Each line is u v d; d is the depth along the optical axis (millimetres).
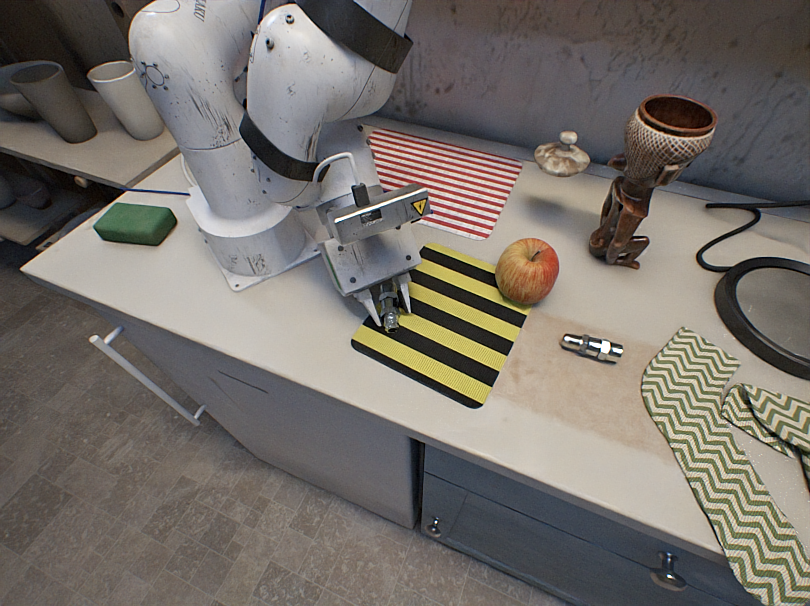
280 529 1145
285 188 365
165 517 1162
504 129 728
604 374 442
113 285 518
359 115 350
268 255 500
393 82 346
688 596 531
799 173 604
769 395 413
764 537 341
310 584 1066
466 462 466
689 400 419
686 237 578
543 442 396
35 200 1230
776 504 362
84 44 972
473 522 743
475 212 609
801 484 373
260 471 1242
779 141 583
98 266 539
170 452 1276
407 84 735
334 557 1103
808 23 484
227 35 367
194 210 494
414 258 442
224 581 1069
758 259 522
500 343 462
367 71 310
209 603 1040
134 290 513
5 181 1255
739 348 463
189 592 1054
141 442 1295
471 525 771
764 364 451
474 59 659
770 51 515
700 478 372
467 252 558
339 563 1095
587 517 447
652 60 569
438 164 686
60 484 1216
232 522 1155
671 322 486
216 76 361
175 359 644
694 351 456
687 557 420
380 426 490
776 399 411
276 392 557
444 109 744
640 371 445
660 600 639
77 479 1225
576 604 960
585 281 526
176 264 542
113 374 1445
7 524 1150
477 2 598
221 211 463
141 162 738
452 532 915
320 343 465
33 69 718
